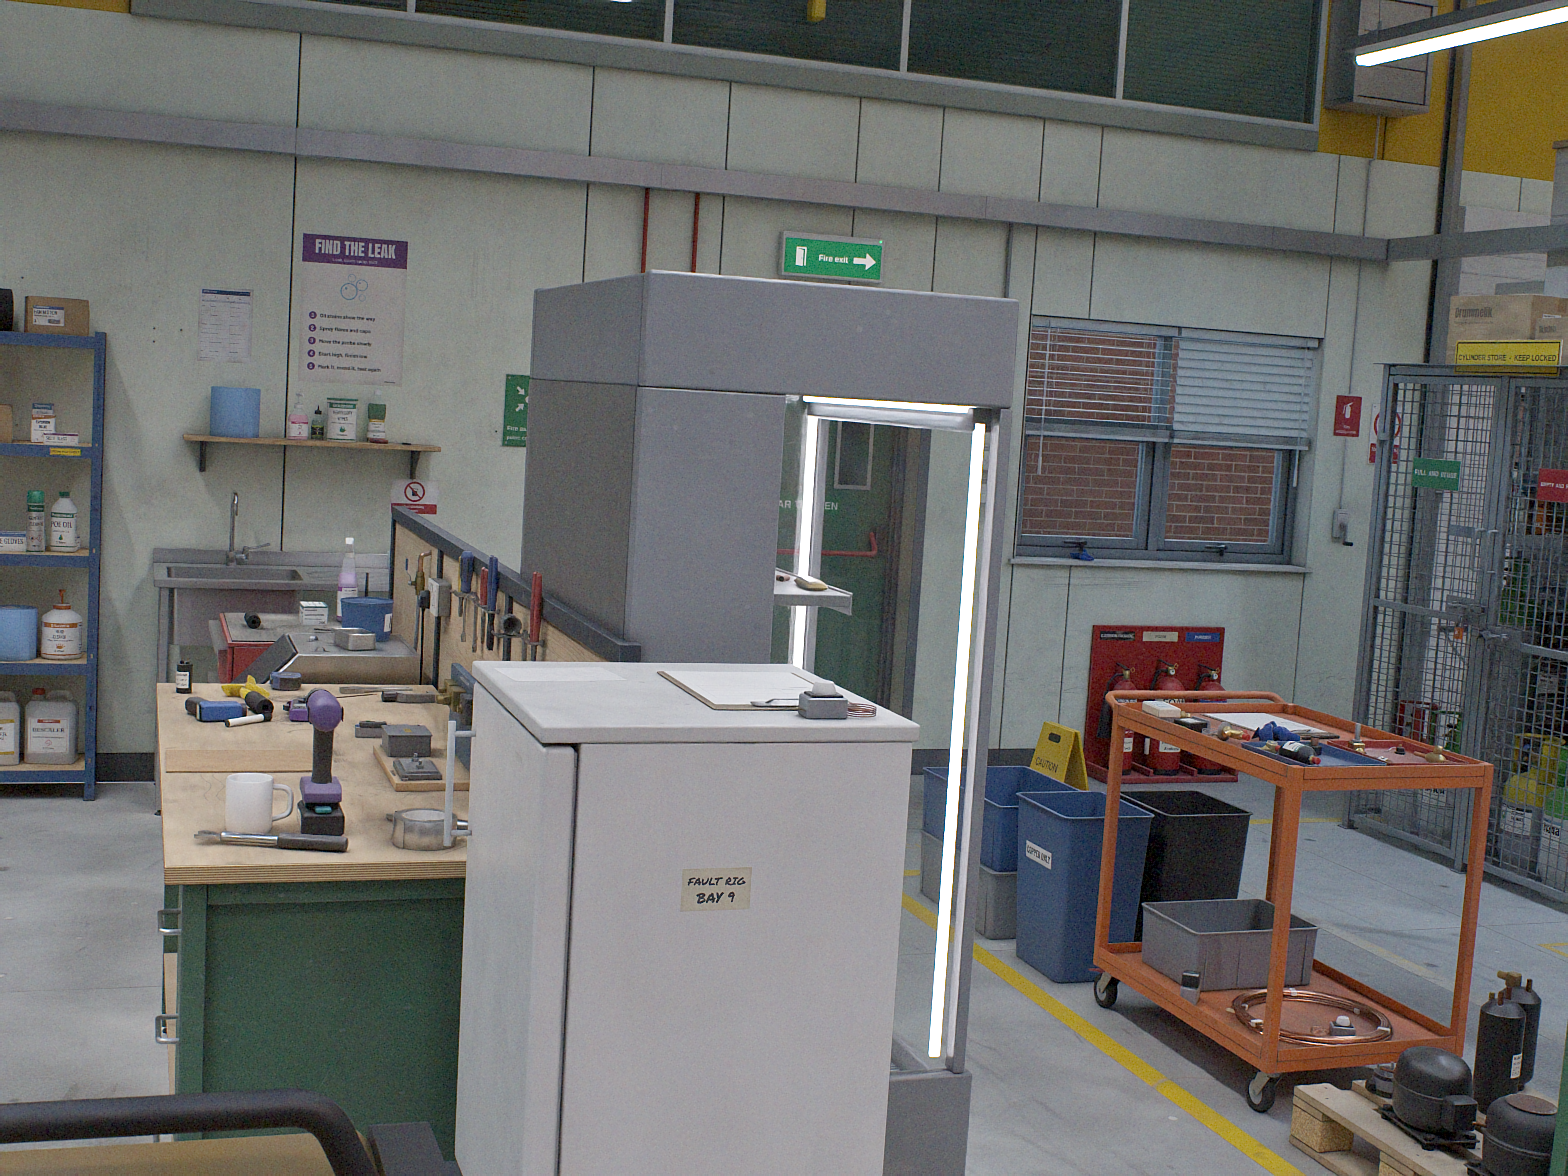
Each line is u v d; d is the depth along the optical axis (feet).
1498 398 23.672
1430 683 31.088
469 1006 9.689
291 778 12.226
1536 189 30.919
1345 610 30.619
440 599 16.315
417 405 25.360
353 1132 3.554
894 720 8.755
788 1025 8.642
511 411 25.769
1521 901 22.836
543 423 12.986
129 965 17.289
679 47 25.945
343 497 25.179
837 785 8.584
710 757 8.367
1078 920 18.456
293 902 10.288
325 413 24.976
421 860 10.385
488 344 25.579
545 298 13.072
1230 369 29.546
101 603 24.317
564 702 8.696
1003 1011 17.562
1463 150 30.003
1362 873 23.824
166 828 10.722
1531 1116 12.649
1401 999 18.620
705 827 8.397
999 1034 16.909
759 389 10.701
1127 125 28.206
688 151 26.175
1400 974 19.479
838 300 10.794
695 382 10.573
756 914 8.526
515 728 8.690
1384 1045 15.415
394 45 24.717
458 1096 9.952
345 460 25.132
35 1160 3.606
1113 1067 16.220
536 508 13.139
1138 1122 14.983
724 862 8.446
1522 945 20.850
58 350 23.793
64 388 23.869
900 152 27.196
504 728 8.947
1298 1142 14.601
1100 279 28.479
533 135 25.451
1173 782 28.982
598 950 8.299
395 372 25.191
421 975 10.682
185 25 23.839
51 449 22.911
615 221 25.953
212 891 10.133
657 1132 8.491
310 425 24.930
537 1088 8.280
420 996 10.695
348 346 24.950
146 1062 14.935
